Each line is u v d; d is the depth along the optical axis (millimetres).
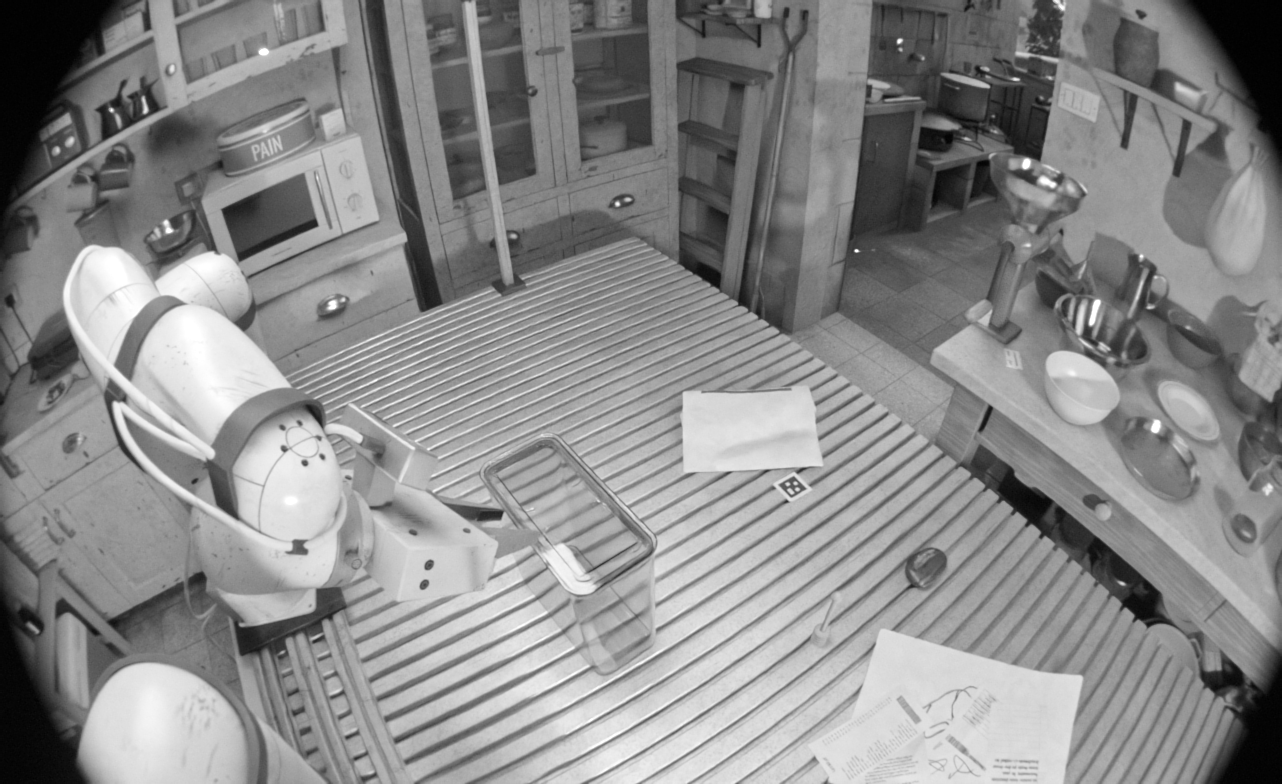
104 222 1211
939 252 3130
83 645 1083
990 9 3534
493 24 1350
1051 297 1102
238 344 290
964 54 3666
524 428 955
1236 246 741
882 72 3297
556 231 1863
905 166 3071
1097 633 614
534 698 632
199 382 256
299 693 604
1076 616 652
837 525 794
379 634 680
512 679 642
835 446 910
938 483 853
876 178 2974
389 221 1498
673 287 1257
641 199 1983
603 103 1693
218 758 135
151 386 254
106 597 1308
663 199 2037
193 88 1017
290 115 1207
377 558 363
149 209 1310
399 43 1228
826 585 725
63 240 1123
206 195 1148
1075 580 695
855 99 1961
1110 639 603
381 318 1552
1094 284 1191
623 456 904
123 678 131
